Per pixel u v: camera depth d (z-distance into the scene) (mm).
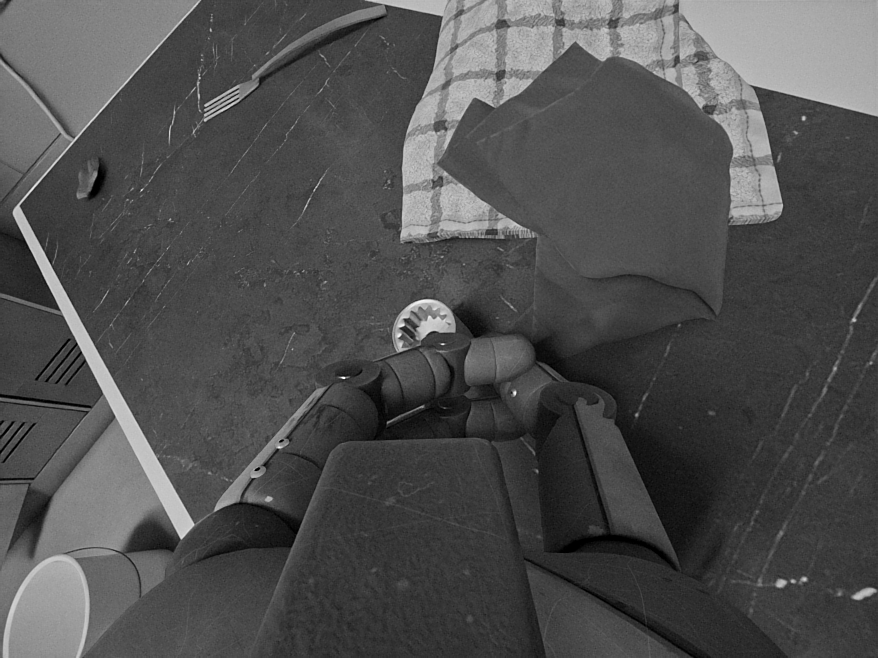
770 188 170
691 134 175
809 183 169
